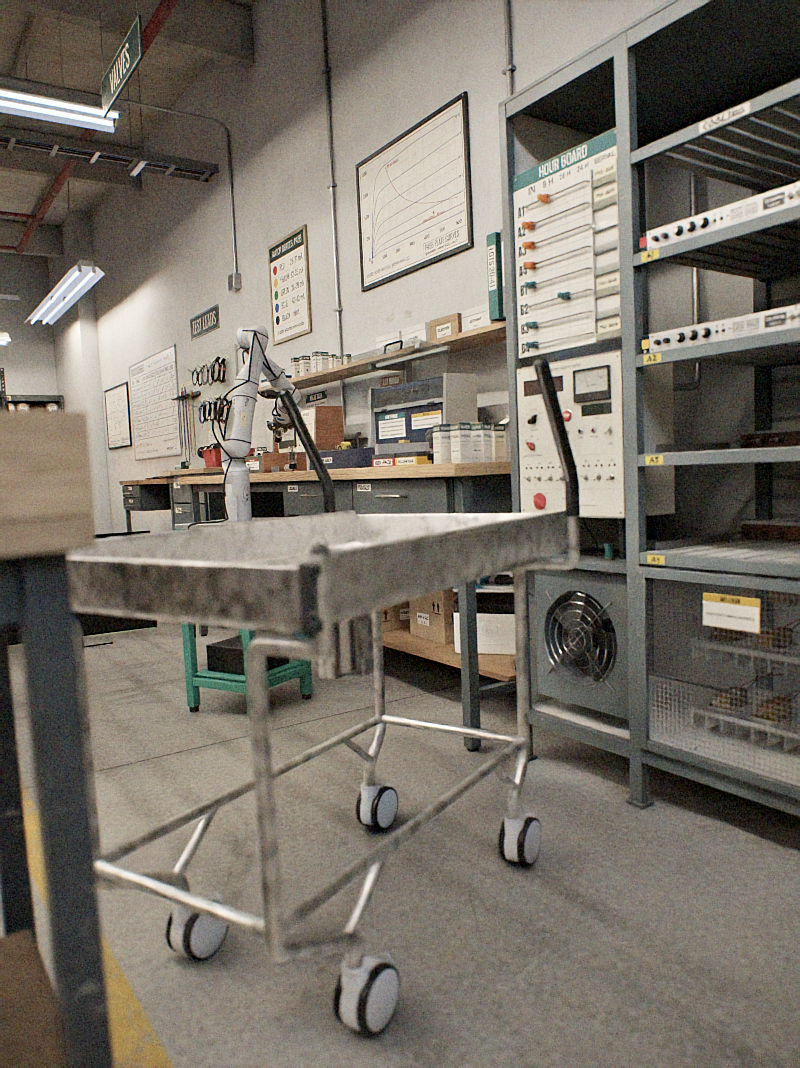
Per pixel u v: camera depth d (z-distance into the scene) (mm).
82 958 709
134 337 7381
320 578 939
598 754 2379
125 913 1607
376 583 1082
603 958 1393
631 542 1953
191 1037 1237
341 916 1567
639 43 1813
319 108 4223
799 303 2141
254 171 4950
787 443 1983
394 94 3648
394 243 3731
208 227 5654
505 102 2182
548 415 1546
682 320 2483
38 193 7734
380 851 1260
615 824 1913
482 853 1800
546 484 2187
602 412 1999
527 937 1468
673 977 1331
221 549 1624
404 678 3353
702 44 1901
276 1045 1212
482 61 3136
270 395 3384
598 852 1779
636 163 1852
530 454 2230
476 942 1460
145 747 2619
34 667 675
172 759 2496
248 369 2932
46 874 705
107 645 4295
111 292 7915
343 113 4028
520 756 1747
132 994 1347
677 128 2383
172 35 4537
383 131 3747
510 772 2271
